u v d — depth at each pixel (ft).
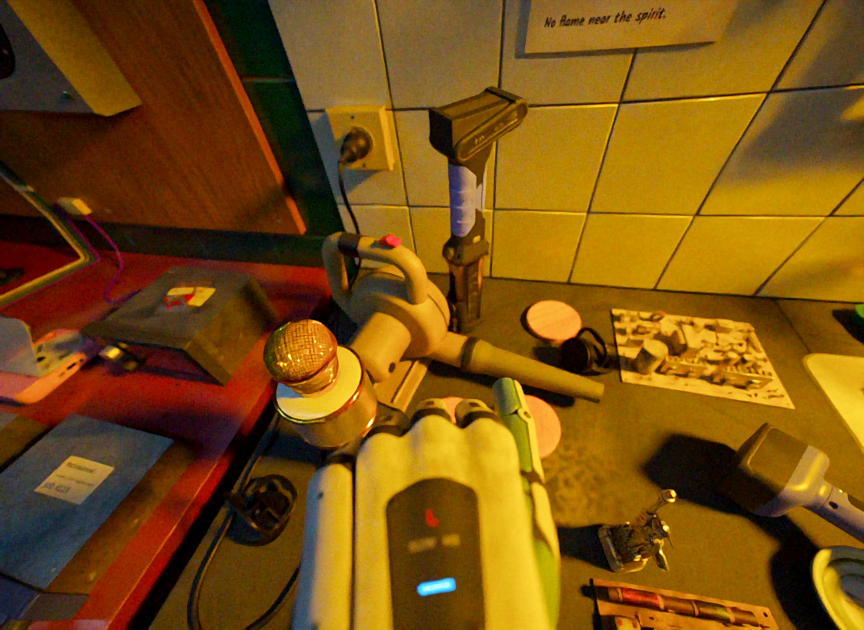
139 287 2.469
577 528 1.223
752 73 1.245
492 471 0.364
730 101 1.309
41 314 2.336
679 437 1.414
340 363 0.983
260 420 1.826
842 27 1.138
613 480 1.321
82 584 1.235
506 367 1.524
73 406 1.806
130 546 1.340
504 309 1.991
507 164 1.634
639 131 1.427
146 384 1.863
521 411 0.531
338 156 1.782
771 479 1.088
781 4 1.123
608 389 1.586
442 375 1.712
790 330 1.739
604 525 1.224
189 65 1.561
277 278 2.420
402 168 1.766
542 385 1.491
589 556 1.167
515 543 0.304
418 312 1.426
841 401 1.472
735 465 1.168
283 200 2.006
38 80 1.533
